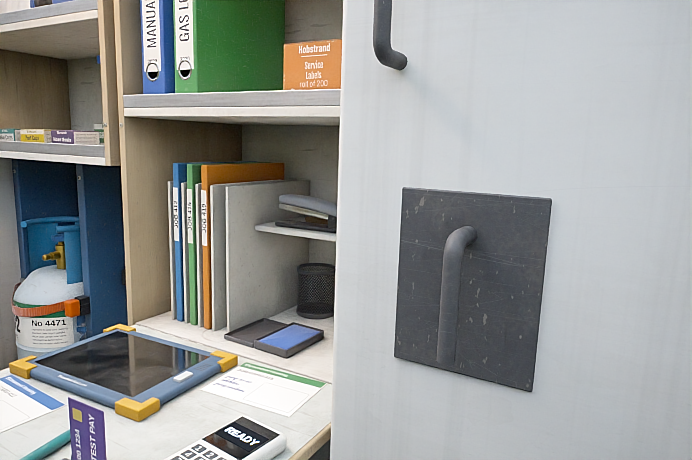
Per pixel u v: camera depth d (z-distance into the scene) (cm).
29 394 68.1
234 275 90.3
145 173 94.3
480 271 46.9
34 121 134.6
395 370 53.4
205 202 89.4
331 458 59.5
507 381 47.1
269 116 73.2
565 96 41.8
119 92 88.7
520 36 42.9
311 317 100.7
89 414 49.3
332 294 109.3
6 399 66.7
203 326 95.1
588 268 42.7
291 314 103.2
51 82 137.3
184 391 69.8
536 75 42.7
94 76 135.4
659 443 41.7
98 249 123.2
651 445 42.1
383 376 54.2
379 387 54.6
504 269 45.8
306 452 58.4
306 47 76.0
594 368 43.5
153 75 89.9
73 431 50.9
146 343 82.9
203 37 82.0
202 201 89.7
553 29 41.6
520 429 47.5
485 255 46.5
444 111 47.0
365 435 56.4
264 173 102.2
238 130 114.8
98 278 124.1
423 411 52.4
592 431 44.3
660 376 41.1
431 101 47.5
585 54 40.7
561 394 45.2
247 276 93.5
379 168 51.1
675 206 39.0
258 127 113.3
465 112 46.1
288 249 103.9
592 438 44.3
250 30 91.6
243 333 91.5
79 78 138.7
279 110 72.1
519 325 45.8
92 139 111.4
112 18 89.7
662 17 37.8
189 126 102.2
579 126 41.6
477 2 44.3
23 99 131.6
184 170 93.2
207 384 72.7
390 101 49.6
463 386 49.8
